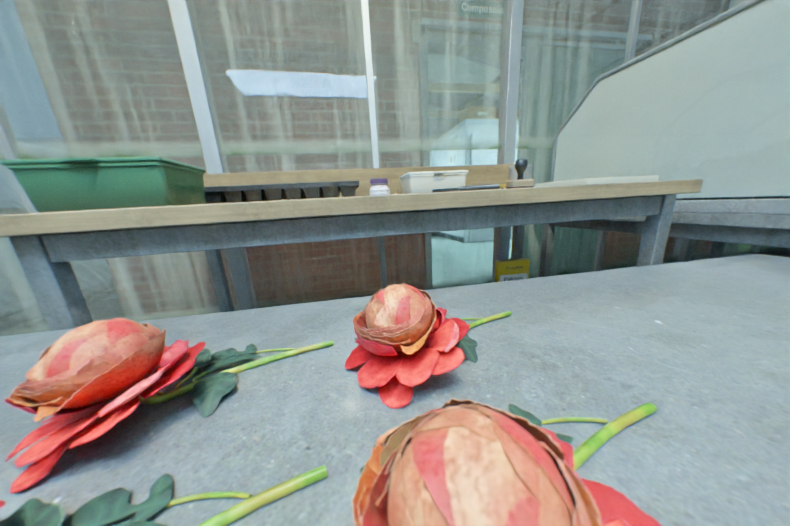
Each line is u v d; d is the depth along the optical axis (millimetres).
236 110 1875
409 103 2089
